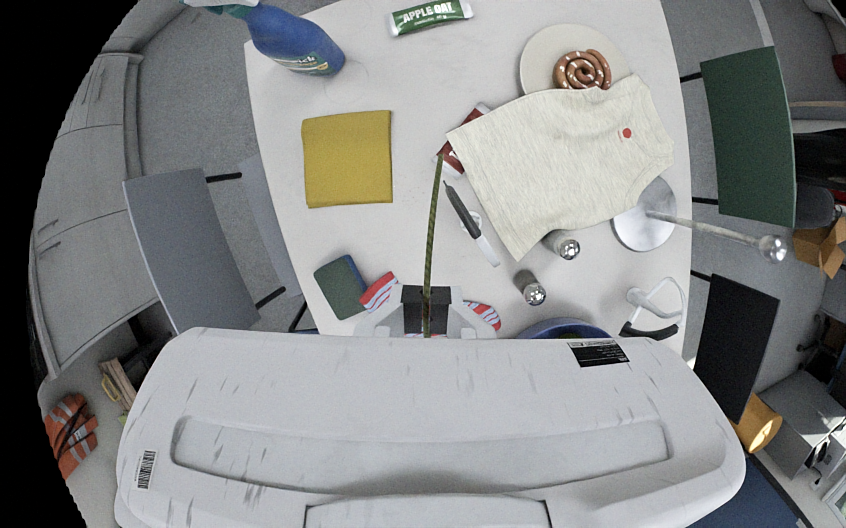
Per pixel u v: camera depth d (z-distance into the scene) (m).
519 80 0.398
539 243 0.500
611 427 0.081
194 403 0.060
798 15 0.733
